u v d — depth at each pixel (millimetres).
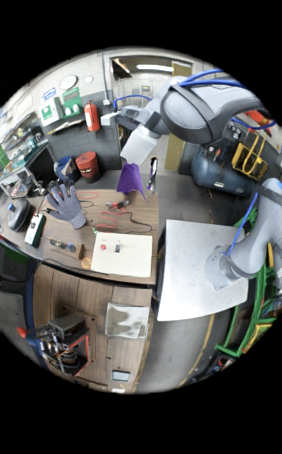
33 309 321
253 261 151
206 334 681
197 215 1488
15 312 169
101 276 382
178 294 332
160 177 1841
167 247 418
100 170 2004
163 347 688
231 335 428
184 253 403
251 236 170
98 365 185
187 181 1805
